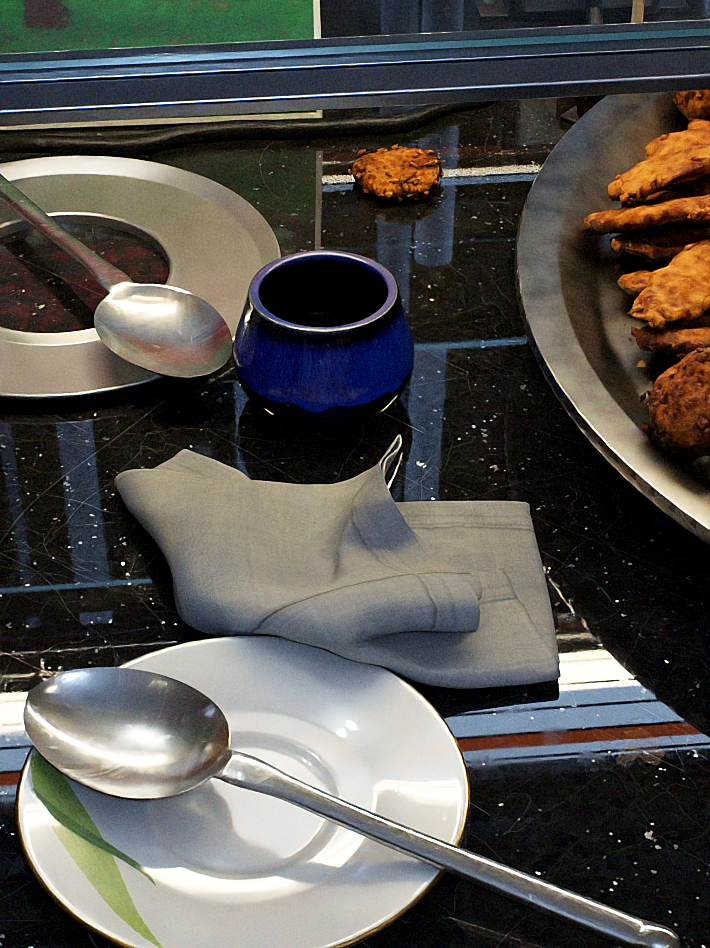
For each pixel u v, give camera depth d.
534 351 1.007
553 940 0.802
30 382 1.077
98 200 1.214
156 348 1.084
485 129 1.283
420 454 1.035
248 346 1.028
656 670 0.916
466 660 0.904
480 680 0.898
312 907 0.798
